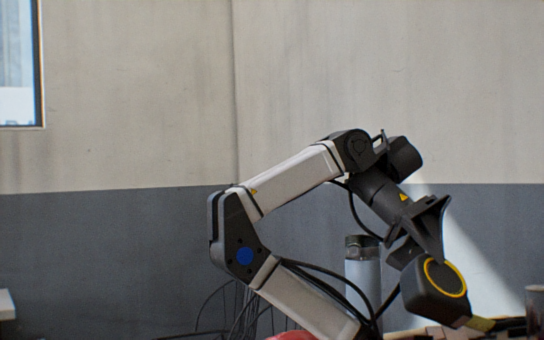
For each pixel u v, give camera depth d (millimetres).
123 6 3451
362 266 1482
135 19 3476
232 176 3683
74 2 3351
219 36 3665
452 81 2047
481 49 1927
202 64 3622
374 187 1075
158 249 3506
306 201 2959
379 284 1497
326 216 2798
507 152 1849
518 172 1814
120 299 3420
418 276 950
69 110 3332
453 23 2033
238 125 3666
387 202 1061
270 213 3317
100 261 3382
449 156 2071
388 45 2348
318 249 2873
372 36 2437
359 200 2557
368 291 1481
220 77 3663
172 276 3534
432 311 948
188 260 3572
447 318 958
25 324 3231
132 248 3450
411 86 2235
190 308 3572
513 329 1560
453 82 2043
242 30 3566
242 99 3600
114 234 3413
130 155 3453
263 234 3406
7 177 3209
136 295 3454
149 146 3495
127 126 3450
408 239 1088
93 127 3379
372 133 2460
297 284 1034
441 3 2081
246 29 3516
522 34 1784
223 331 3426
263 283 1003
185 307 3561
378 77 2411
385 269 2413
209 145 3631
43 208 3274
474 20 1949
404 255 1061
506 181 1856
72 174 3333
